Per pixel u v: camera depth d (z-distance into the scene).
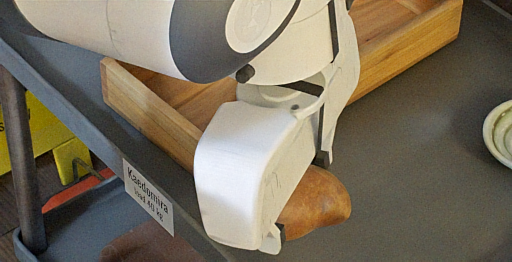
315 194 1.017
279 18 0.820
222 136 0.913
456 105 1.259
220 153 0.904
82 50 1.313
